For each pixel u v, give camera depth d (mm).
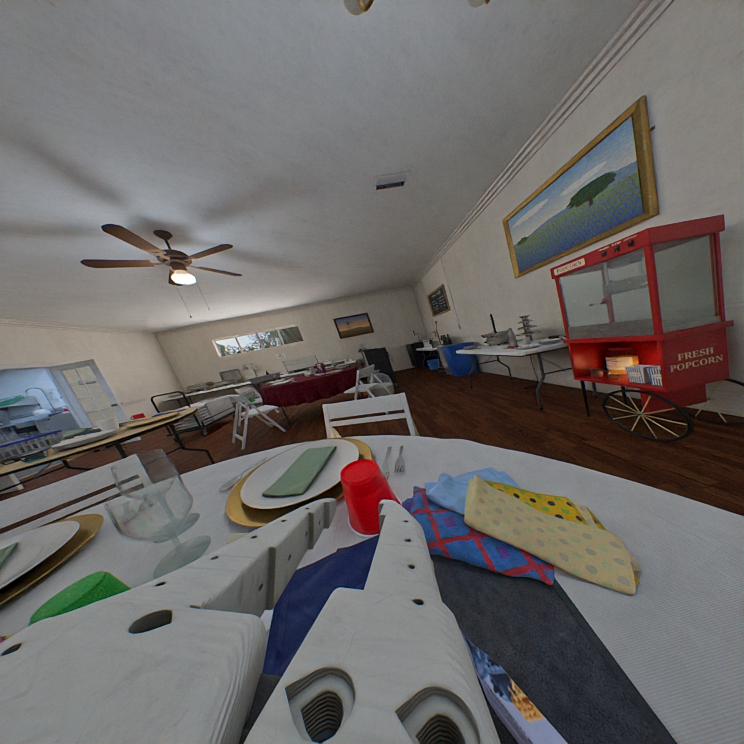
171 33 929
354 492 318
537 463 391
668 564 216
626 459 1156
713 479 941
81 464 3111
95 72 997
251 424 3482
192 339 5891
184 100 1158
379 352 3913
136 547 387
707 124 1110
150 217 1897
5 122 1106
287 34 997
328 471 494
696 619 177
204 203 1861
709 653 160
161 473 2208
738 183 1085
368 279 4837
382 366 3954
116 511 521
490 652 180
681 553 222
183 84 1095
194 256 2112
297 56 1075
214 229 2212
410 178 2042
